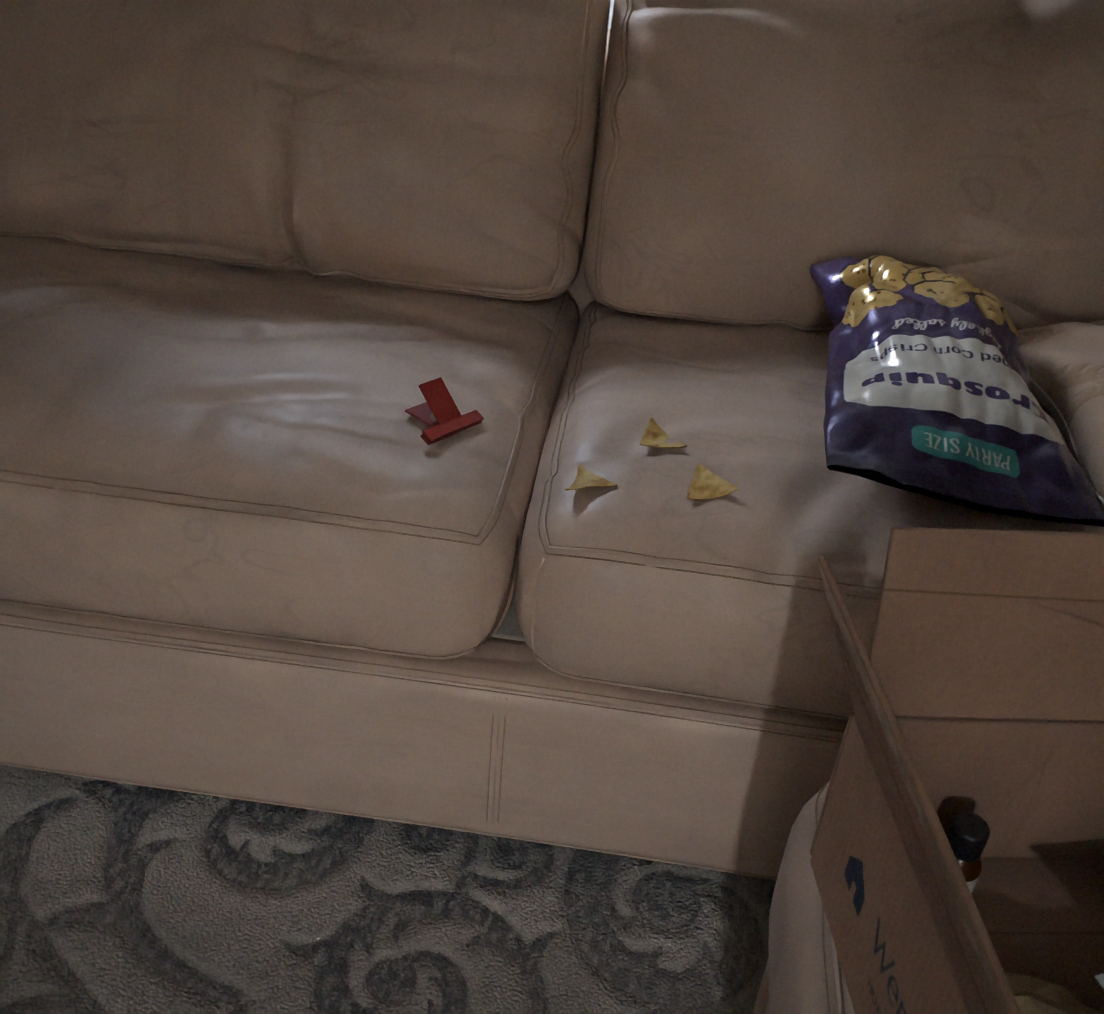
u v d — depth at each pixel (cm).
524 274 139.7
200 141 134.3
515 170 134.9
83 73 135.7
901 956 55.3
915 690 62.6
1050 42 126.6
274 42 131.3
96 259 138.4
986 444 97.7
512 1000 107.5
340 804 116.4
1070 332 119.3
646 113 132.5
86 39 135.0
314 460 100.8
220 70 131.9
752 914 117.6
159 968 107.5
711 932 115.4
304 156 131.7
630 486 101.1
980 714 63.5
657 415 112.6
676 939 114.4
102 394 106.6
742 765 106.5
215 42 132.0
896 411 99.1
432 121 132.9
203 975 107.3
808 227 130.5
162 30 132.6
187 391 108.7
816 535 97.4
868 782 60.2
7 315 120.4
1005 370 104.2
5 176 139.0
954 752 65.0
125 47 134.2
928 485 94.1
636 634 98.3
